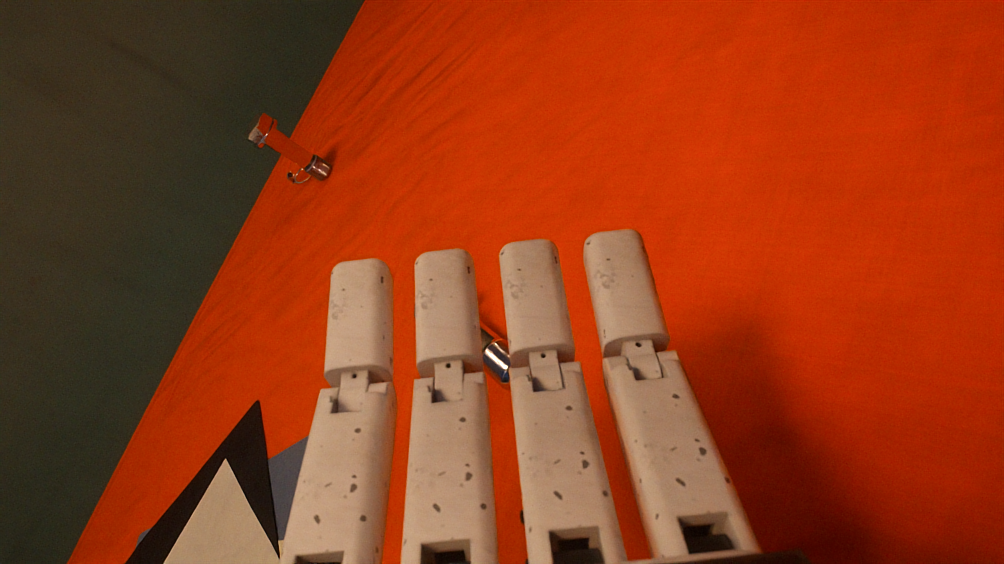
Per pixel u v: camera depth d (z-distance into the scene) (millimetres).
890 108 195
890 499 150
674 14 290
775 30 243
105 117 715
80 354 727
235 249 572
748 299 200
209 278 808
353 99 535
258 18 807
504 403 253
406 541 99
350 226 426
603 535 96
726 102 244
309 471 112
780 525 164
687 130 251
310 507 106
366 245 397
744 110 236
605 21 326
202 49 770
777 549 162
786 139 217
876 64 205
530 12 387
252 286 501
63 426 724
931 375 155
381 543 108
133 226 746
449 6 482
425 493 106
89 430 742
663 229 237
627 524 194
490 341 252
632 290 136
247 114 813
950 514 140
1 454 689
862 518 152
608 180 270
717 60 257
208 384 474
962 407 148
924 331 161
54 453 721
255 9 803
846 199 192
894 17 208
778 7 247
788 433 173
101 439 751
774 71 234
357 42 600
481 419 119
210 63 778
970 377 149
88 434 741
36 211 684
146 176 749
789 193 207
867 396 163
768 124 225
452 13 472
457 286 140
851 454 160
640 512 108
